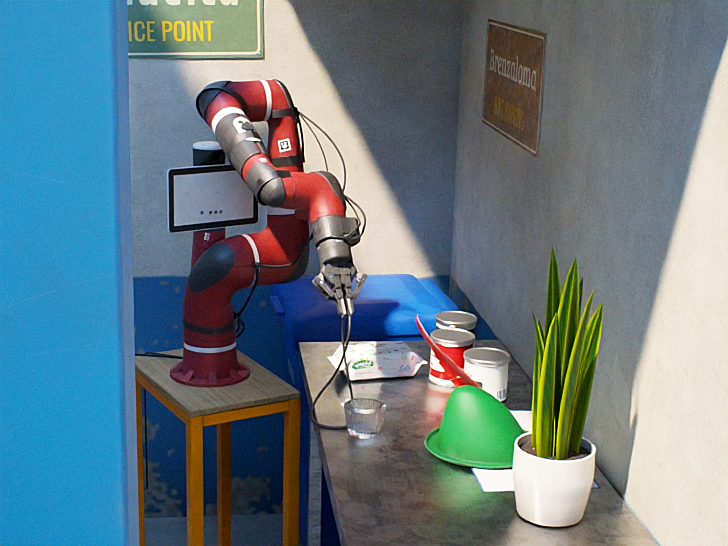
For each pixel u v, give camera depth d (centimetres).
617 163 228.4
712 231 185.4
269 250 291.7
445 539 205.1
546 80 276.2
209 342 296.8
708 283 186.9
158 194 367.8
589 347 210.5
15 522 46.0
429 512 215.1
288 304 342.1
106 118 42.3
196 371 298.9
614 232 230.4
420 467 234.6
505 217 315.1
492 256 329.8
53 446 45.4
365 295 347.1
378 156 374.0
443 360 248.8
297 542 305.6
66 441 45.4
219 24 356.5
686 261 195.6
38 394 44.8
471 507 217.7
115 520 46.4
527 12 292.2
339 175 373.9
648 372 212.8
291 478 299.8
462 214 368.6
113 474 45.9
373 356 282.1
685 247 195.9
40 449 45.3
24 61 41.6
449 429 239.6
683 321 196.9
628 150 222.4
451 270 385.8
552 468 206.3
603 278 236.9
